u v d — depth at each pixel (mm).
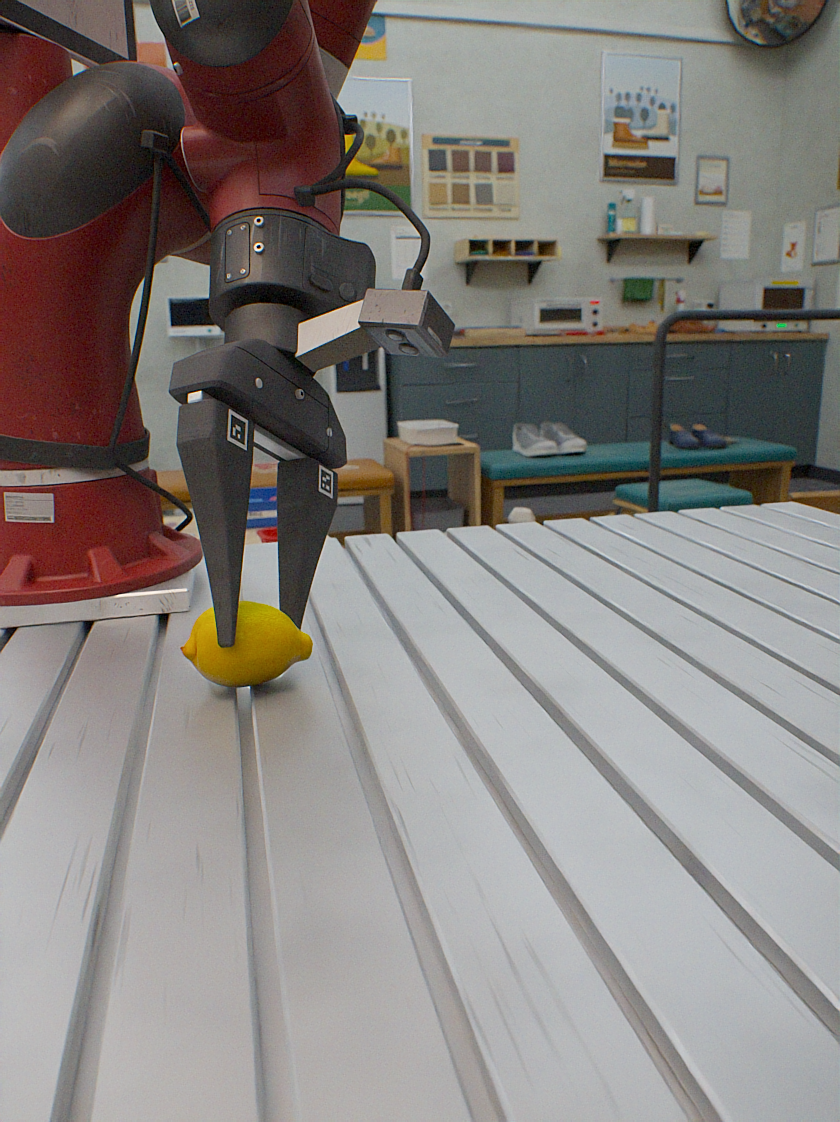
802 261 5157
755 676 479
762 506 949
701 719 428
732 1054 226
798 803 348
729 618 577
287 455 524
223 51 423
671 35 4856
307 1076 223
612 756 393
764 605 612
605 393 4732
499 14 4585
